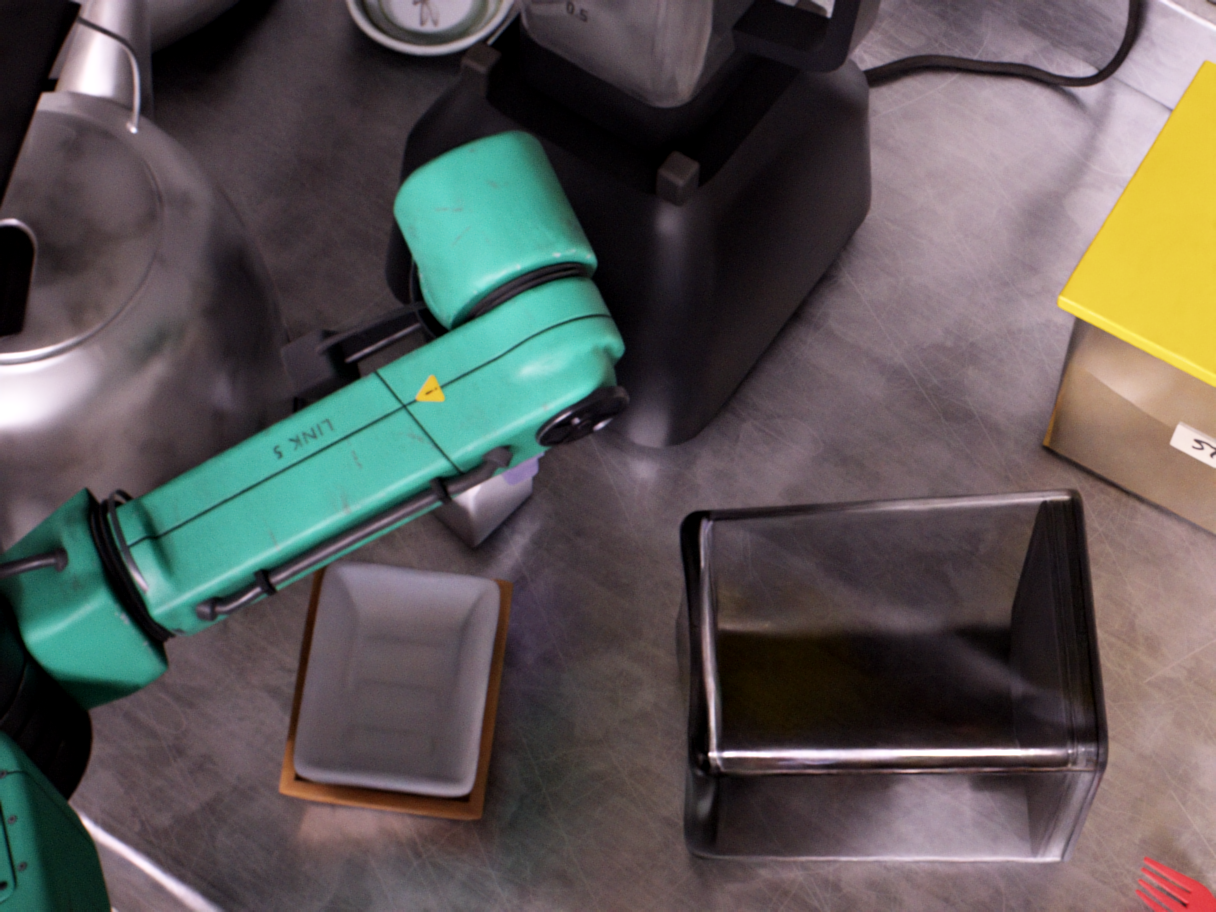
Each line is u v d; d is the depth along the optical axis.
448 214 1.097
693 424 1.413
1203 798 1.401
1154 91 1.588
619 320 1.346
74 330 1.208
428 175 1.100
